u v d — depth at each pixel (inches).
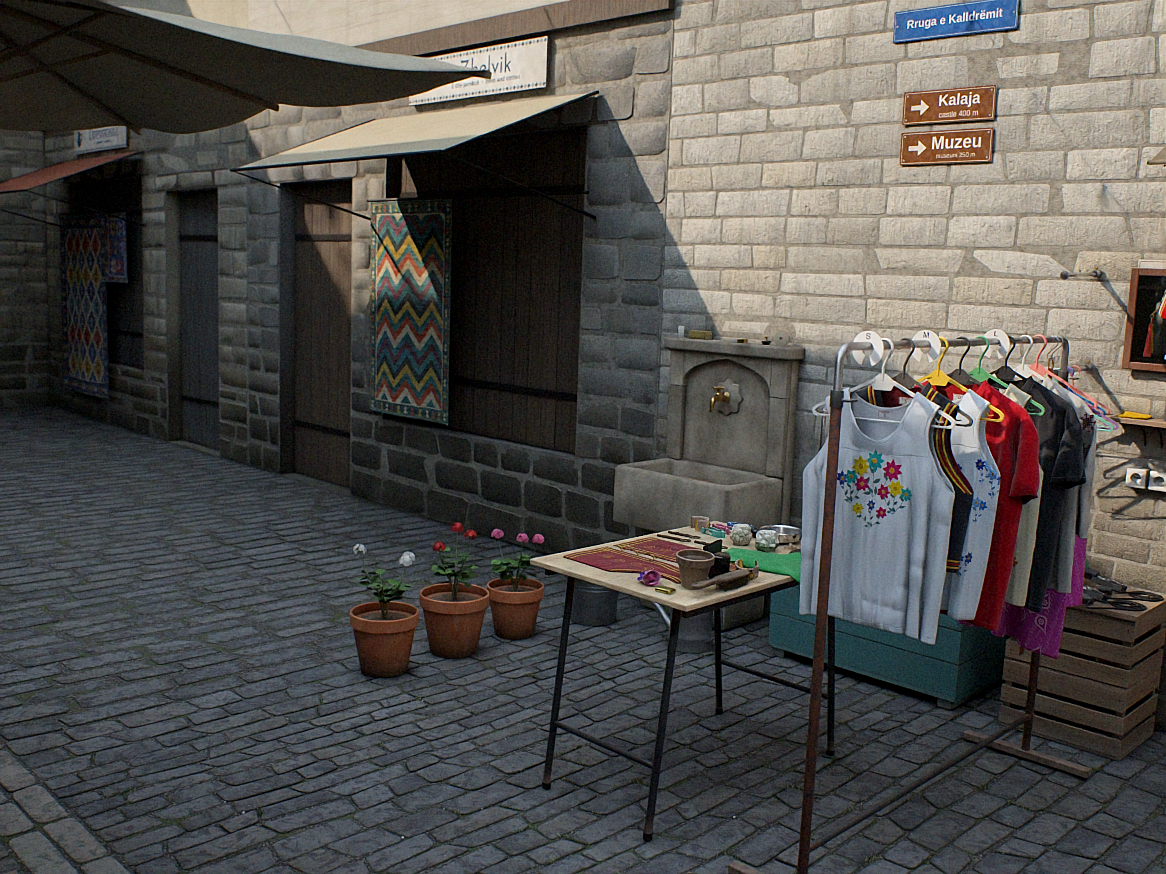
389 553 256.45
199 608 209.93
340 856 123.12
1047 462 130.53
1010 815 137.91
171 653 185.25
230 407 364.53
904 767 151.16
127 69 111.18
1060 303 172.20
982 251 180.63
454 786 141.76
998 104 176.62
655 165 228.21
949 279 185.13
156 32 96.77
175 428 401.74
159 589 221.03
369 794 138.09
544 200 256.74
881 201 192.85
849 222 197.66
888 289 193.23
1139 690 156.82
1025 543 126.24
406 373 288.49
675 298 227.44
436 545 184.97
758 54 208.42
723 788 143.33
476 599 191.52
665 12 223.33
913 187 188.36
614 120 235.49
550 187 254.53
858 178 195.65
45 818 128.06
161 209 391.02
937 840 131.15
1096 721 156.34
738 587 130.57
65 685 169.35
